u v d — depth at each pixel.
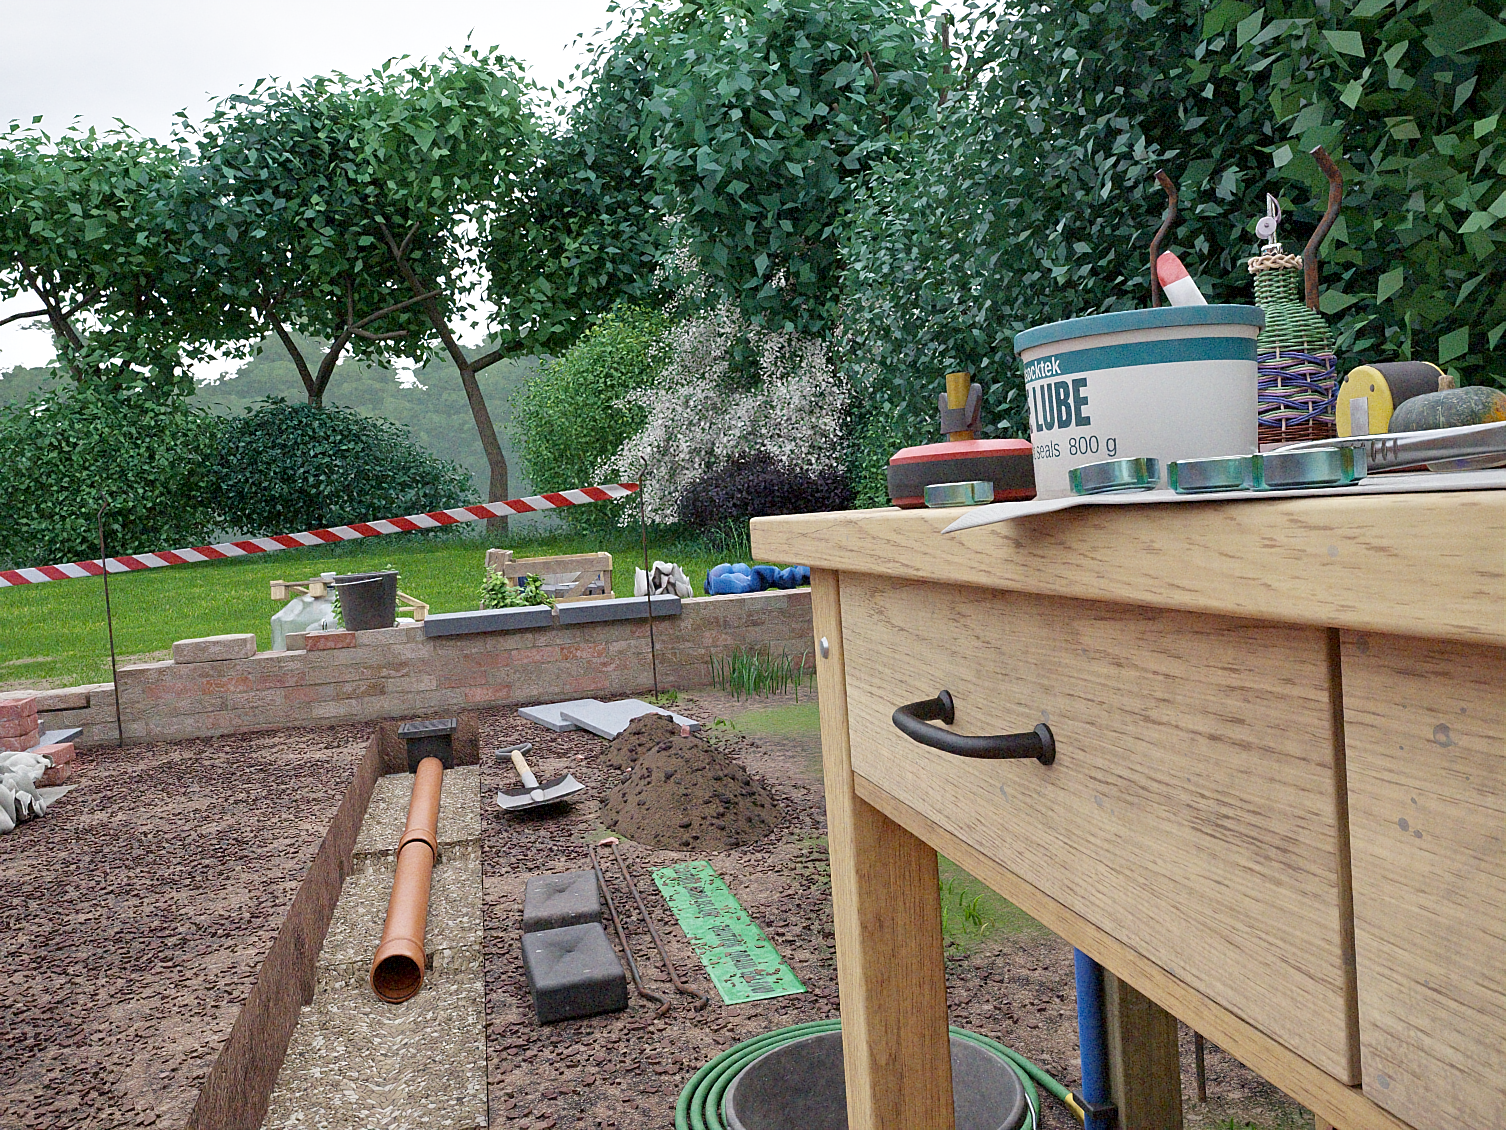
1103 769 0.547
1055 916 0.611
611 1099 1.843
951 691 0.718
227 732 5.678
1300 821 0.415
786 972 2.285
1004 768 0.653
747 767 4.134
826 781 0.994
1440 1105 0.363
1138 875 0.524
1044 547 0.490
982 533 0.549
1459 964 0.351
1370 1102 0.397
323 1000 3.103
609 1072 1.928
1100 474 0.513
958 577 0.581
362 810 4.604
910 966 0.951
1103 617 0.536
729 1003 2.161
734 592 6.735
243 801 4.151
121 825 3.940
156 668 5.603
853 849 0.939
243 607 16.138
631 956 2.396
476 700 5.929
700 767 3.429
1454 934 0.352
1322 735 0.401
